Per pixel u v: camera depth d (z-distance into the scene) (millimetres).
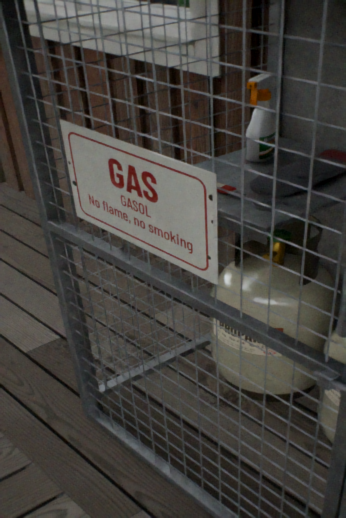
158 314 2179
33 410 1819
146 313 2187
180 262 1058
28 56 1168
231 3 1628
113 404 1825
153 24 1944
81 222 2766
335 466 1018
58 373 1947
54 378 1955
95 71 2172
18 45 1116
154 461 1576
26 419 1790
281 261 1627
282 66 1550
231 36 1680
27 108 1184
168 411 1808
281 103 1611
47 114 2530
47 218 1331
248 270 1645
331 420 1543
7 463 1660
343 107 1487
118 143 1020
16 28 1099
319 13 1414
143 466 1633
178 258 1056
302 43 1482
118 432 1662
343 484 1038
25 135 1218
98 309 2219
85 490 1578
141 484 1586
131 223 1108
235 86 1754
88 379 1652
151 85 2001
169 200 996
